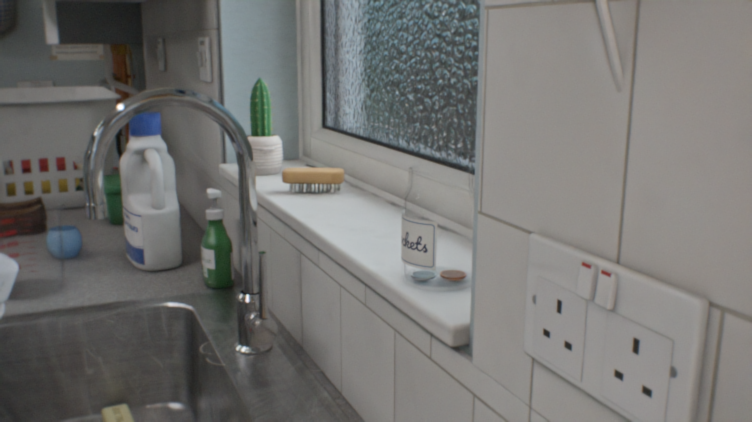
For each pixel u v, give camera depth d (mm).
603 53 419
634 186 406
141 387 1200
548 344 478
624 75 405
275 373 945
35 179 1825
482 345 574
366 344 801
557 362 471
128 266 1401
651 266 400
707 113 356
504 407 552
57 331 1135
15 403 1126
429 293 682
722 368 361
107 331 1166
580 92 441
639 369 402
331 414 840
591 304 437
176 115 1879
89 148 877
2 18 2984
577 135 447
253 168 961
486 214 551
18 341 1115
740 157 341
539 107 479
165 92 896
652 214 396
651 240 398
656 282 389
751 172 336
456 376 618
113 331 1169
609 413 442
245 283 993
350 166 1233
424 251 676
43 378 1137
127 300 1217
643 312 397
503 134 520
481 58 554
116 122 879
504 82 513
